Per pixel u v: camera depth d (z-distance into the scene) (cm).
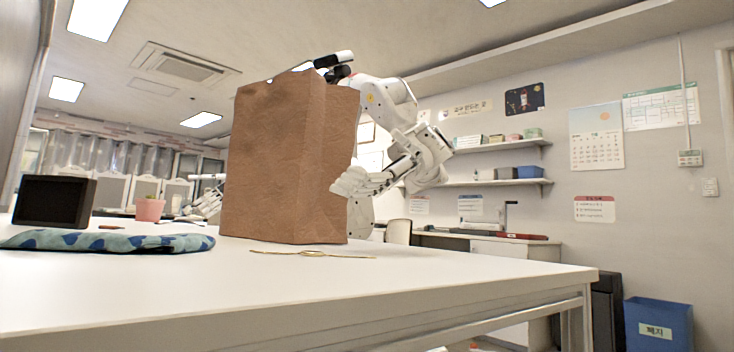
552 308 49.6
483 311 38.1
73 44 373.8
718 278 220.4
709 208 228.7
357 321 25.4
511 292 40.3
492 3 257.2
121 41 359.8
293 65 389.8
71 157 645.0
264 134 78.5
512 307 43.8
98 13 305.6
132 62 404.4
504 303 41.1
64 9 307.1
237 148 83.6
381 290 27.8
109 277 25.9
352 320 25.1
